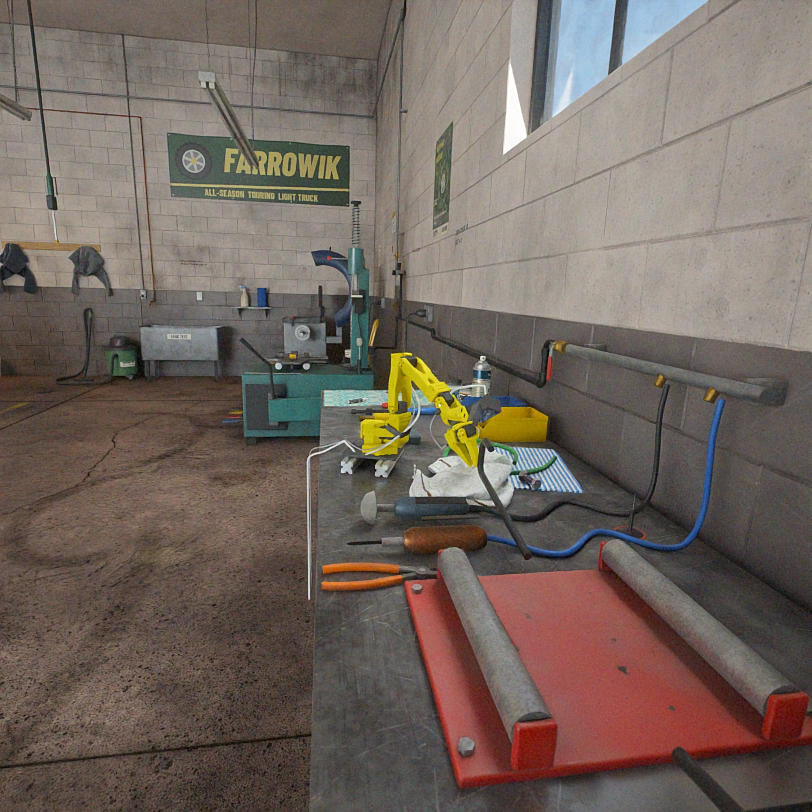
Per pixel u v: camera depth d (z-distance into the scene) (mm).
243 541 2624
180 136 6676
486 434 1503
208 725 1520
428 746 491
